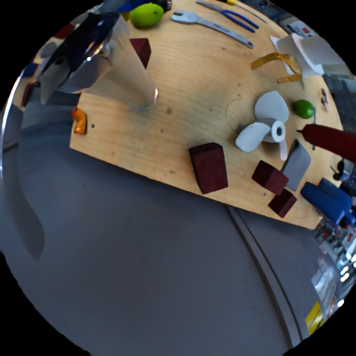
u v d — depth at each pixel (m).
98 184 0.202
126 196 0.217
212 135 0.215
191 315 0.076
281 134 0.171
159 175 0.239
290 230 0.431
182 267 0.137
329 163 0.285
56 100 0.319
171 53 0.135
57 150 0.204
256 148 0.233
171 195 0.296
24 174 0.078
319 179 0.312
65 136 0.294
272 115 0.173
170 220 0.215
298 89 0.162
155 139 0.208
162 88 0.168
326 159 0.272
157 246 0.153
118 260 0.107
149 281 0.102
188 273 0.131
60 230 0.087
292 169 0.261
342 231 1.509
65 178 0.158
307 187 0.281
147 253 0.136
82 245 0.094
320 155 0.259
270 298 0.103
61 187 0.137
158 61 0.141
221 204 0.373
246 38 0.109
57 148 0.211
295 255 0.243
